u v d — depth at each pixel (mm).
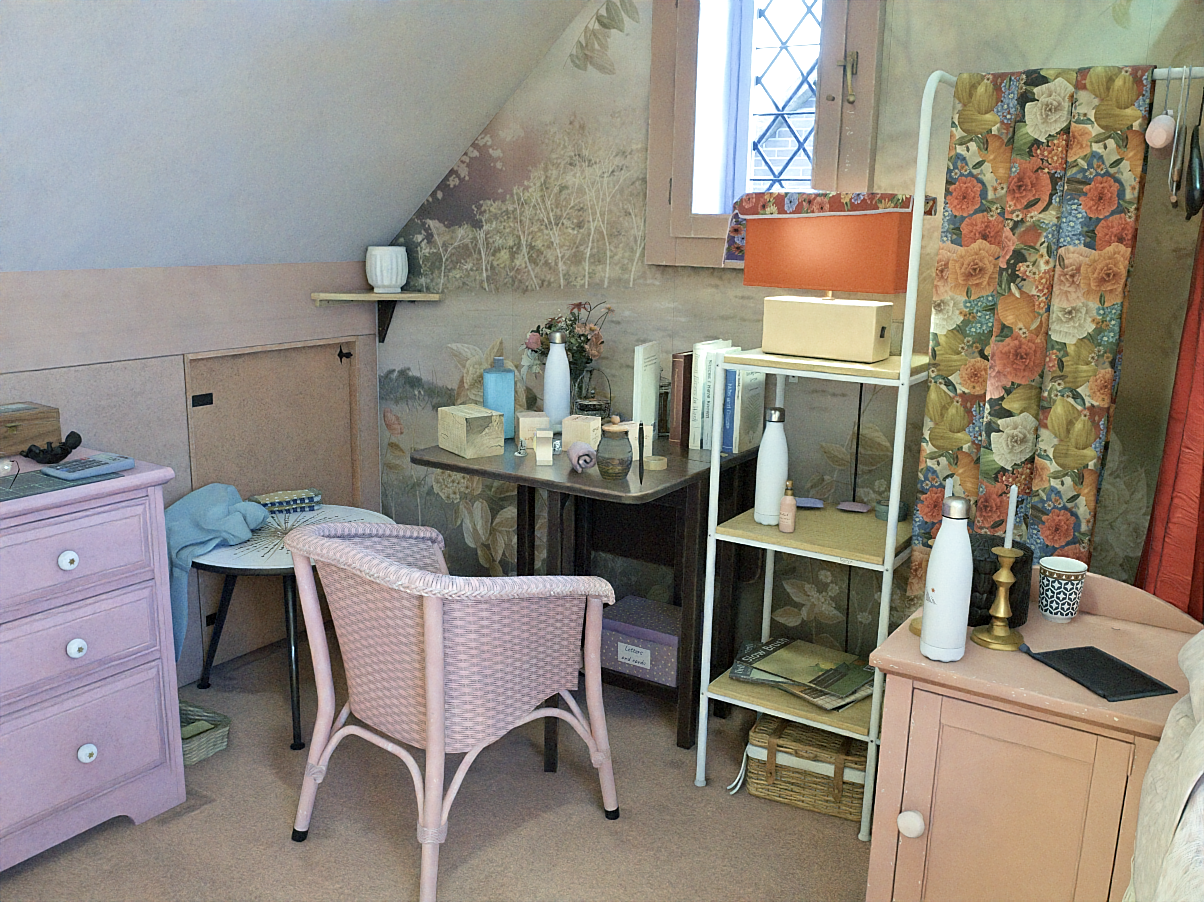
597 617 2164
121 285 2620
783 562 2751
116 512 2112
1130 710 1512
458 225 3143
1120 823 1705
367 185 2939
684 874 2144
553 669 2167
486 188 3064
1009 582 1721
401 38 2468
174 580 2560
